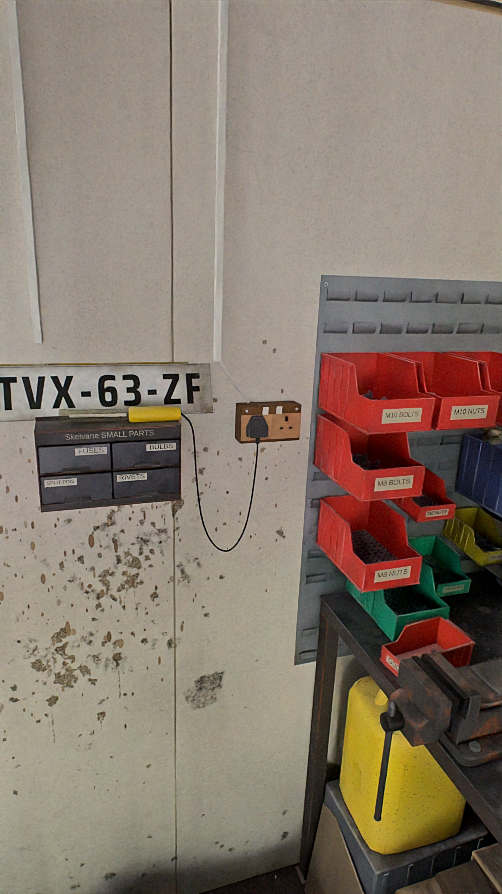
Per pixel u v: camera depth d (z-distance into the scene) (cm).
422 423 114.6
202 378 121.4
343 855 152.9
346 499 142.9
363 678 152.1
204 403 121.3
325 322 127.2
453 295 135.4
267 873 178.9
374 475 114.7
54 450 105.4
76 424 109.4
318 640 154.2
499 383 141.0
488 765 98.8
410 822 140.9
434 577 147.3
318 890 165.5
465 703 95.9
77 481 108.6
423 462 148.5
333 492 142.5
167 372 119.1
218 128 108.0
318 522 142.6
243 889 174.0
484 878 131.3
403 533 131.6
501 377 140.3
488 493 141.7
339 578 150.8
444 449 149.4
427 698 97.2
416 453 146.9
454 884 129.6
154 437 110.9
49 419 111.2
